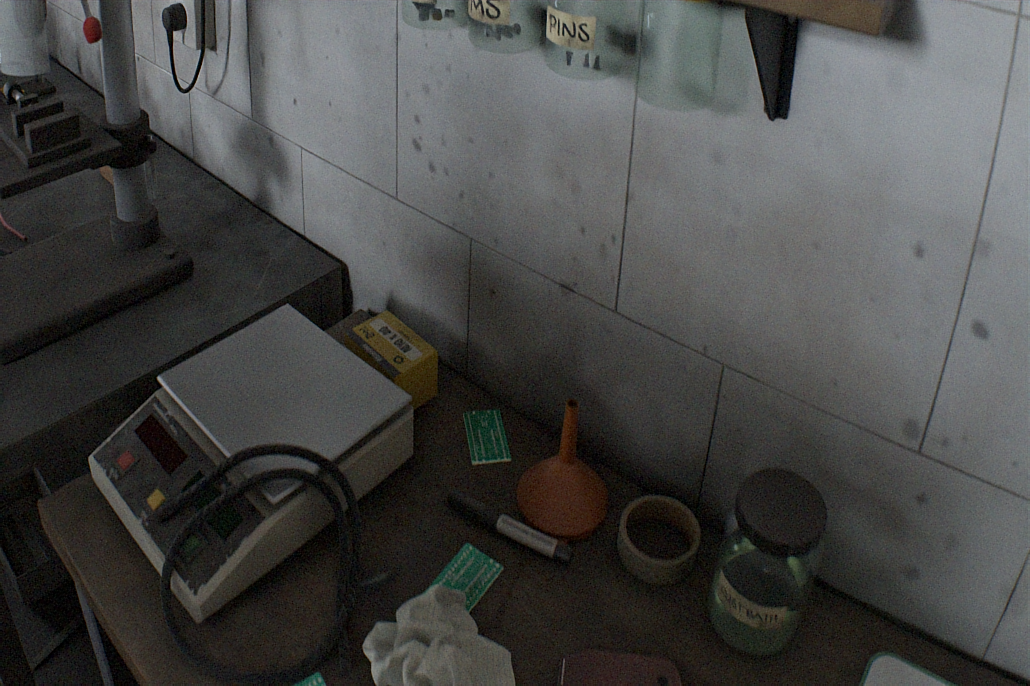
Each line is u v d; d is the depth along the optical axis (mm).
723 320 713
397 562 709
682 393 757
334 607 659
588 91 780
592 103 779
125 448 750
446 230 956
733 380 714
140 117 1033
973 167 534
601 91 769
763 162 662
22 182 852
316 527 714
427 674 558
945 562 578
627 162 761
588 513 740
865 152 596
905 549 605
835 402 642
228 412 764
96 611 643
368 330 943
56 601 1287
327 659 609
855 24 469
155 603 641
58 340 904
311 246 1140
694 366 742
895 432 603
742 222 685
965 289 549
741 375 707
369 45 996
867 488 627
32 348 874
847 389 632
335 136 1077
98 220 1112
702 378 738
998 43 508
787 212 652
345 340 938
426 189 968
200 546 650
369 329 945
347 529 698
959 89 534
